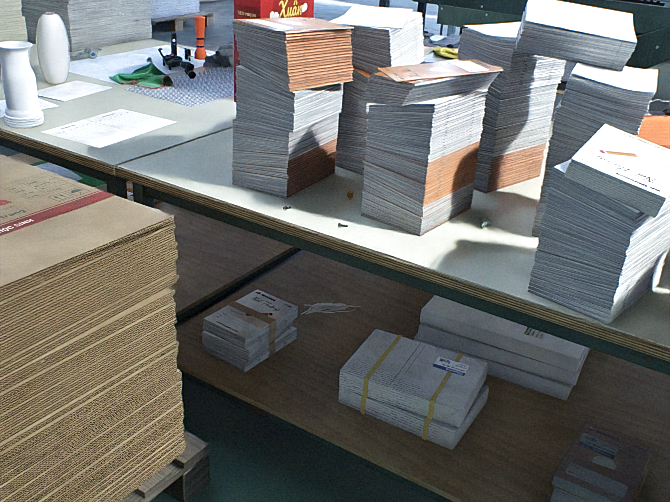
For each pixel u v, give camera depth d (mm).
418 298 2637
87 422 1583
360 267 1709
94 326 1532
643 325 1399
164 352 1720
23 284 1348
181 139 2241
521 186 2040
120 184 2090
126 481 1750
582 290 1408
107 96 2628
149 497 1807
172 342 1745
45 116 2373
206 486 2005
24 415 1434
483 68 1655
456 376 2016
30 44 2223
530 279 1480
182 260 2798
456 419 1905
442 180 1709
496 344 2198
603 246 1349
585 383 2227
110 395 1617
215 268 2755
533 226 1794
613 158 1366
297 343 2334
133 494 1803
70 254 1429
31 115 2247
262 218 1773
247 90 1805
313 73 1785
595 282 1385
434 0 5385
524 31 1653
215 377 2150
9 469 1442
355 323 2461
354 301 2592
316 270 2786
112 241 1493
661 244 1472
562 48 1665
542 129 2034
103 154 2082
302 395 2097
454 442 1912
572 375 2120
